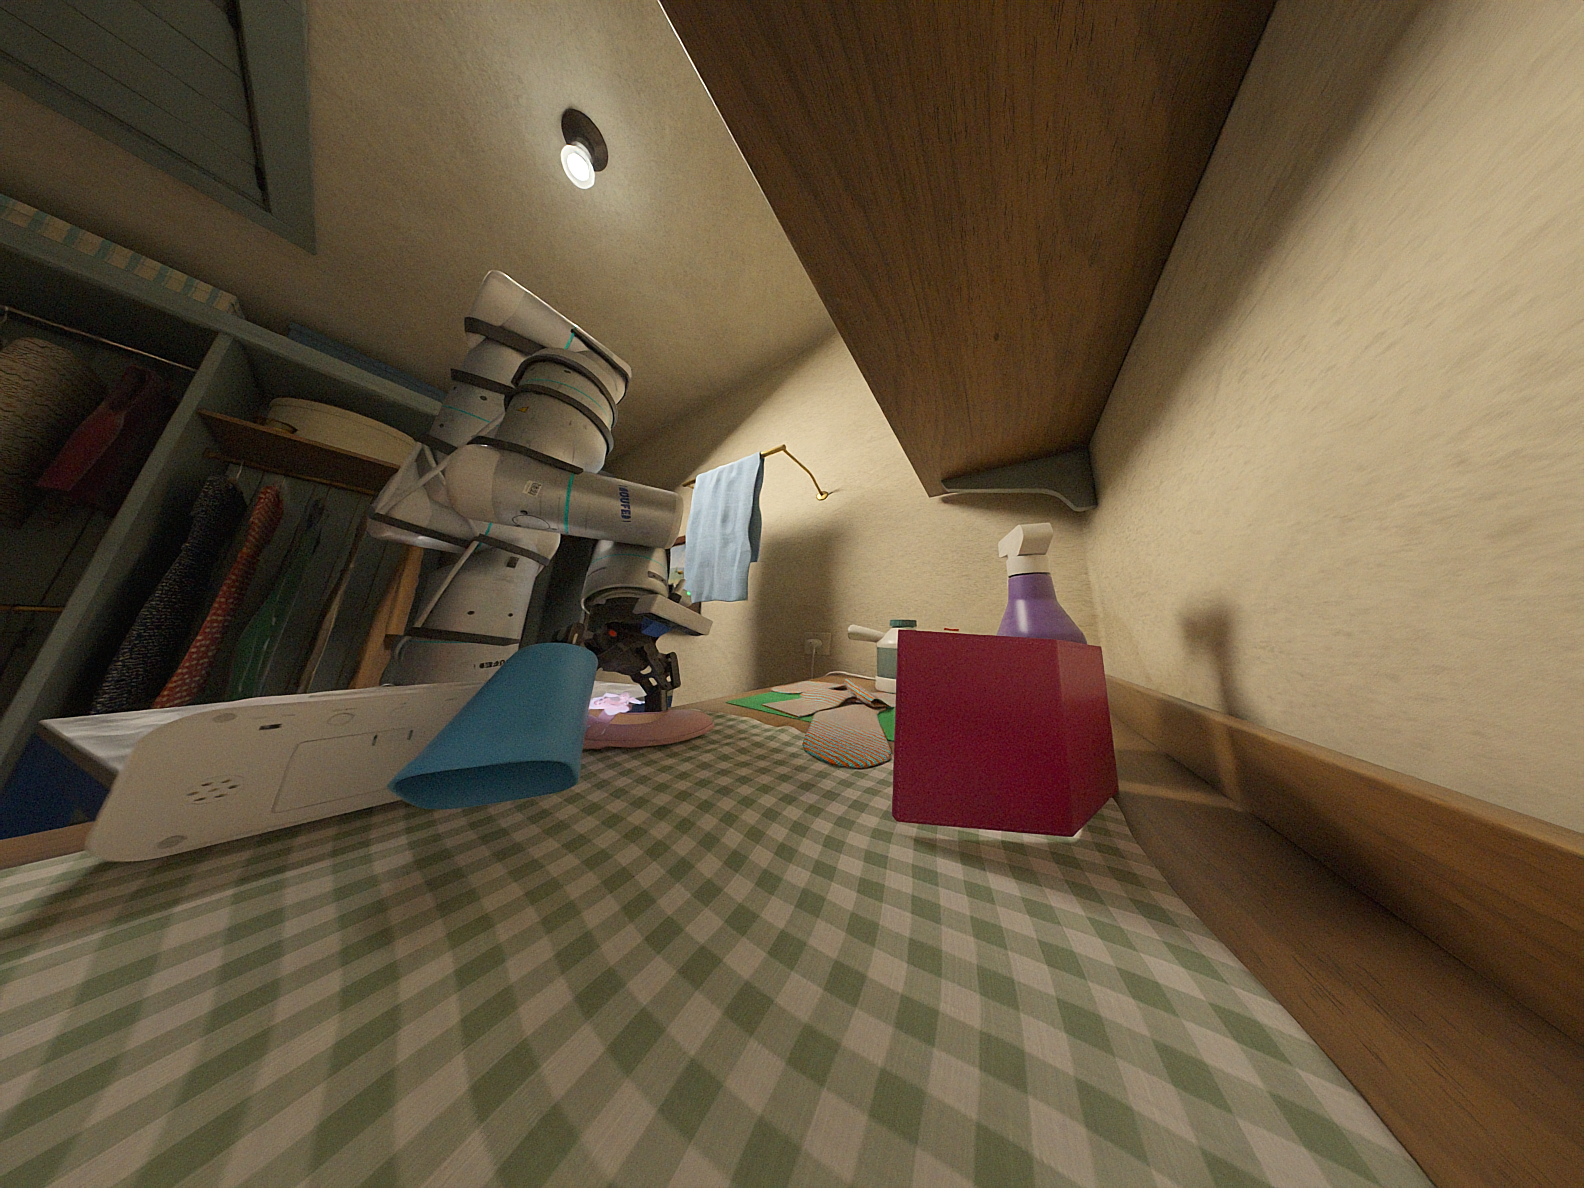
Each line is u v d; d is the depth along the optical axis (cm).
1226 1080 7.3
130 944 9.2
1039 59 18.8
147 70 62.5
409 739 17.5
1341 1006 8.9
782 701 44.9
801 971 9.3
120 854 11.8
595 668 21.7
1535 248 9.9
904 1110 6.6
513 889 11.9
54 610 86.4
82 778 25.7
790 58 19.0
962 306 32.9
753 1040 7.7
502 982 8.8
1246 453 21.7
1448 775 13.0
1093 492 54.2
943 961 9.8
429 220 84.3
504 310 40.1
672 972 9.2
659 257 91.1
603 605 34.0
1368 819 12.6
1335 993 9.3
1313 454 17.2
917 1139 6.2
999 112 20.7
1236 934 11.1
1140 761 27.2
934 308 33.2
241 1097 6.5
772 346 118.3
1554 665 10.2
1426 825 10.8
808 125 21.5
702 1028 7.9
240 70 62.2
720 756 24.9
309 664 108.6
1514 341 10.4
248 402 119.4
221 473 119.0
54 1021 7.7
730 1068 7.2
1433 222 12.0
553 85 62.7
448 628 44.9
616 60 59.7
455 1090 6.7
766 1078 7.0
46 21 57.6
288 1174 5.7
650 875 12.8
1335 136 14.9
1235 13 17.3
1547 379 9.9
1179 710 26.1
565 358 39.5
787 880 12.7
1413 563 13.5
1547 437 10.0
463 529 46.3
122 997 8.2
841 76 19.6
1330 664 17.3
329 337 120.3
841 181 24.1
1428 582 13.1
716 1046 7.5
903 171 23.5
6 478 81.5
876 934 10.5
